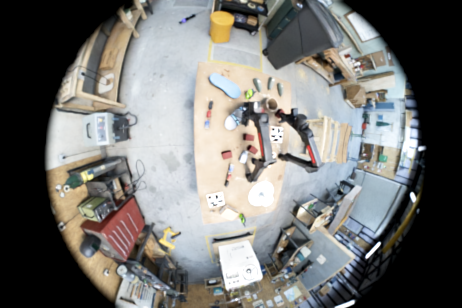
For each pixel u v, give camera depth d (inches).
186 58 41.92
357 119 115.76
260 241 101.89
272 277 112.49
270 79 27.45
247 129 31.16
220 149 30.41
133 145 45.82
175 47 37.46
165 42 34.20
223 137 29.77
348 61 37.92
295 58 39.41
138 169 49.79
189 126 53.67
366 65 36.72
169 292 40.32
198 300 71.52
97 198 23.94
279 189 41.68
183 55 40.76
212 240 80.30
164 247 68.65
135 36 24.07
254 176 27.06
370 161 125.00
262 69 55.44
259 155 34.58
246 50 49.01
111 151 41.05
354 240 125.66
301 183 93.09
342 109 91.76
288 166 81.22
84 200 20.14
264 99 30.14
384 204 82.28
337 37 16.01
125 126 34.39
